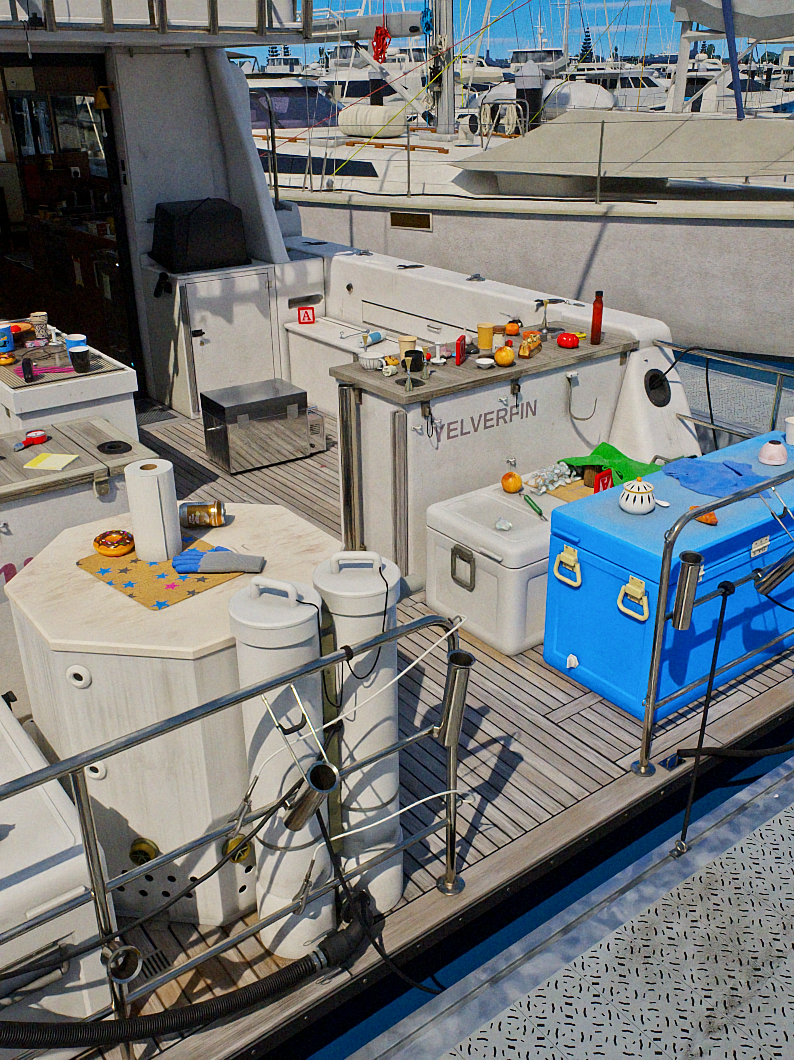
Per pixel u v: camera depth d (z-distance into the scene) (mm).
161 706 2081
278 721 1971
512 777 2809
